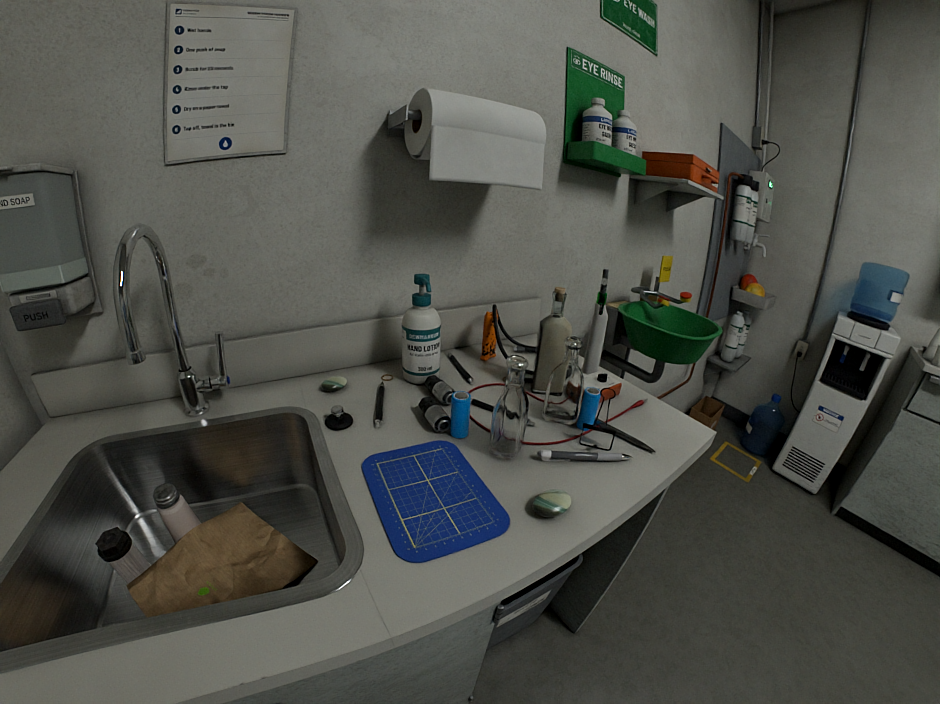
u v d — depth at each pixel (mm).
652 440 486
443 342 764
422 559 298
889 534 849
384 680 294
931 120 736
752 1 1013
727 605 826
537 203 779
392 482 398
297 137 487
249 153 453
